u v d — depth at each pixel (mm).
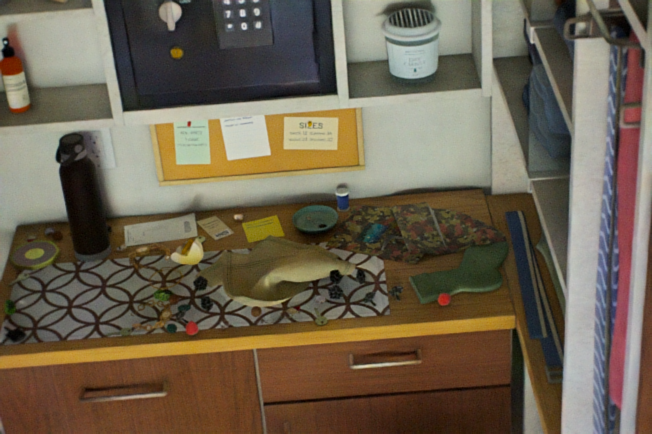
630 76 1587
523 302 2457
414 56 2488
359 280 2536
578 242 1885
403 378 2533
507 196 2771
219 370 2506
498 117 2682
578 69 1735
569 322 1963
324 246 2665
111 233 2767
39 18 2404
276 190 2797
